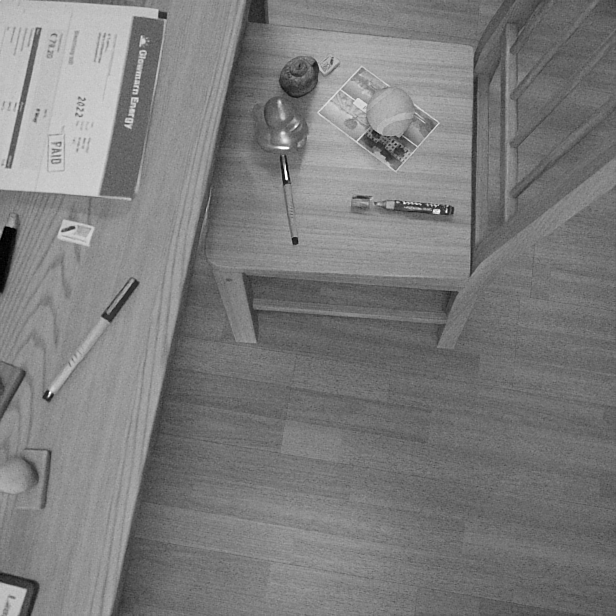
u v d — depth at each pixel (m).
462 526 1.359
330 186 1.048
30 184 0.717
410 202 1.028
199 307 1.465
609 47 0.745
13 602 0.610
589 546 1.352
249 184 1.047
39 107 0.742
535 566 1.341
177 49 0.772
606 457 1.396
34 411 0.668
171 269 0.706
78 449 0.660
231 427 1.402
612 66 1.625
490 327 1.461
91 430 0.664
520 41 0.965
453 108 1.084
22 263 0.706
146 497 1.366
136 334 0.689
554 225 0.840
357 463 1.387
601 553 1.349
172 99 0.756
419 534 1.354
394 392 1.424
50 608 0.624
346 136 1.070
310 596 1.323
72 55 0.758
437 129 1.075
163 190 0.728
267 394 1.420
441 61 1.106
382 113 1.016
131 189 0.709
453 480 1.381
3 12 0.771
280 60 1.102
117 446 0.661
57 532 0.641
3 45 0.761
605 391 1.430
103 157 0.725
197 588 1.324
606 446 1.401
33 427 0.665
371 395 1.422
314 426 1.405
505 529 1.358
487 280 1.040
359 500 1.369
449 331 1.322
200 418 1.406
